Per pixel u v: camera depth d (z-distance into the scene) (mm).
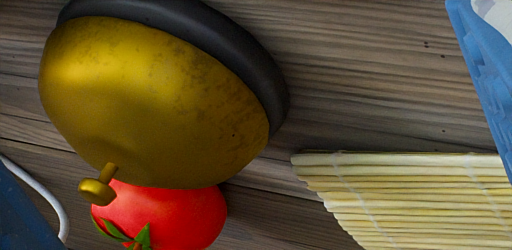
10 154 455
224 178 292
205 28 265
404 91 272
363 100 285
